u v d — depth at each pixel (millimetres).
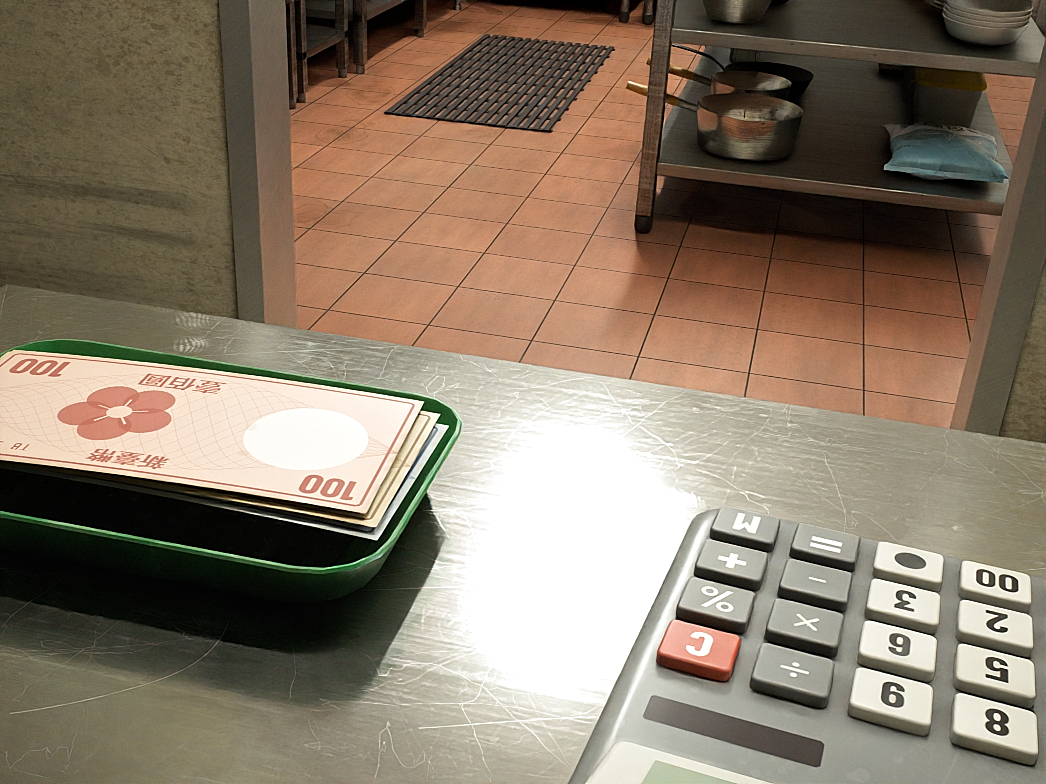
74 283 1880
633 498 418
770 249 2801
